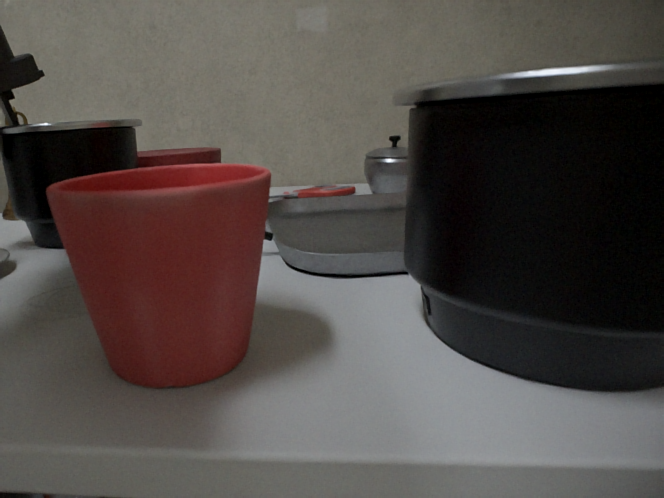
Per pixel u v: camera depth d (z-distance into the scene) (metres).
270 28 0.778
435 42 0.758
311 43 0.778
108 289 0.187
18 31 0.822
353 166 0.833
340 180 0.843
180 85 0.822
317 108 0.809
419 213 0.216
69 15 0.805
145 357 0.199
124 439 0.175
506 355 0.198
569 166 0.154
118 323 0.194
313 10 0.762
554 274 0.166
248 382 0.210
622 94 0.141
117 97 0.839
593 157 0.150
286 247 0.354
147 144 0.860
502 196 0.172
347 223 0.504
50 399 0.205
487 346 0.204
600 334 0.166
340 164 0.834
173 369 0.201
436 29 0.752
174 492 0.172
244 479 0.167
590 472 0.151
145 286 0.181
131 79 0.827
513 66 0.756
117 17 0.797
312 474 0.163
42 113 0.863
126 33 0.804
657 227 0.149
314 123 0.817
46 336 0.270
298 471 0.163
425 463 0.157
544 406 0.180
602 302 0.161
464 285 0.193
